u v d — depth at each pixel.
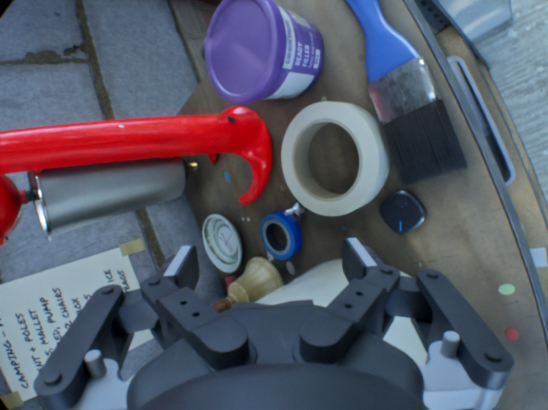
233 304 0.109
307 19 0.283
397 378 0.072
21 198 0.224
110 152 0.235
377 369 0.076
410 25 0.222
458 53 0.538
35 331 0.331
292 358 0.081
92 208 0.247
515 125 0.846
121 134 0.238
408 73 0.219
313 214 0.338
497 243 0.217
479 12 0.619
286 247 0.360
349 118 0.253
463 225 0.232
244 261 0.455
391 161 0.262
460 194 0.229
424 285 0.114
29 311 0.334
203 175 0.477
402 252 0.275
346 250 0.162
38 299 0.345
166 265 0.147
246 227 0.431
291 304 0.108
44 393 0.065
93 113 0.471
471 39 0.838
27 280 0.343
